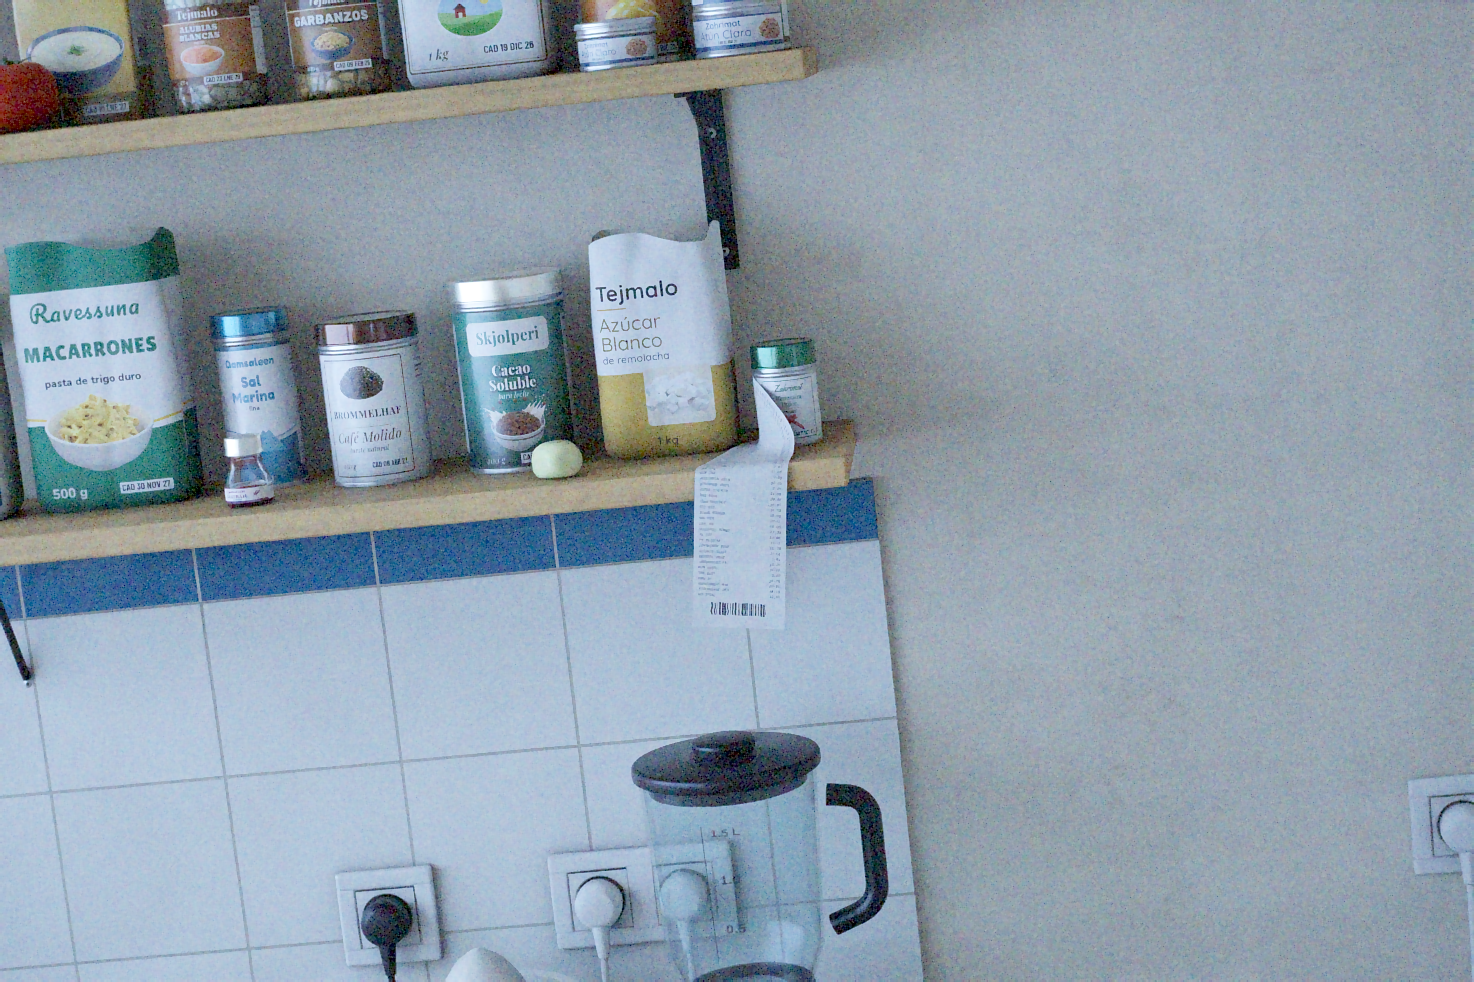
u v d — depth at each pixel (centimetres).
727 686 241.7
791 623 240.5
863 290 236.5
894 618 240.7
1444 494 236.0
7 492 231.8
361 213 238.2
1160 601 239.0
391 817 245.5
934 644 240.8
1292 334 234.7
